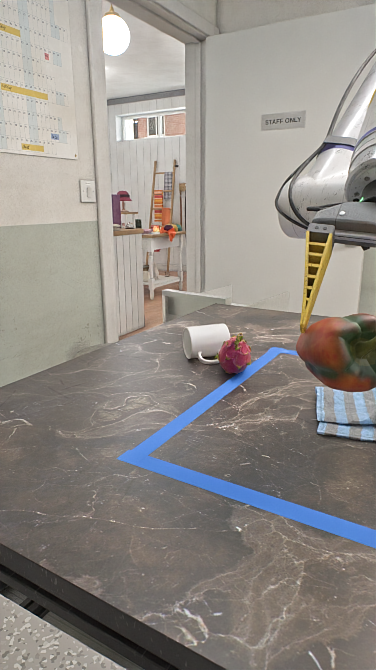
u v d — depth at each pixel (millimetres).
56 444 767
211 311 1681
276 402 919
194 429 814
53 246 1813
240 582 487
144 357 1192
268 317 1588
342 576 493
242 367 1041
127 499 624
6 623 285
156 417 860
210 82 2609
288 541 545
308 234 494
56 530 566
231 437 785
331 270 2525
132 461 714
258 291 2767
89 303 2037
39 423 841
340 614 448
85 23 1805
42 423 841
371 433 785
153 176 7670
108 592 476
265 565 509
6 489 648
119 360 1171
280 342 1307
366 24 2173
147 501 619
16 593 1436
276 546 537
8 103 1555
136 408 898
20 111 1600
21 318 1724
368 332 415
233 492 637
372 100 584
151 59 5612
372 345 404
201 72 2673
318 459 716
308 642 420
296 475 675
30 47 1601
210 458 722
